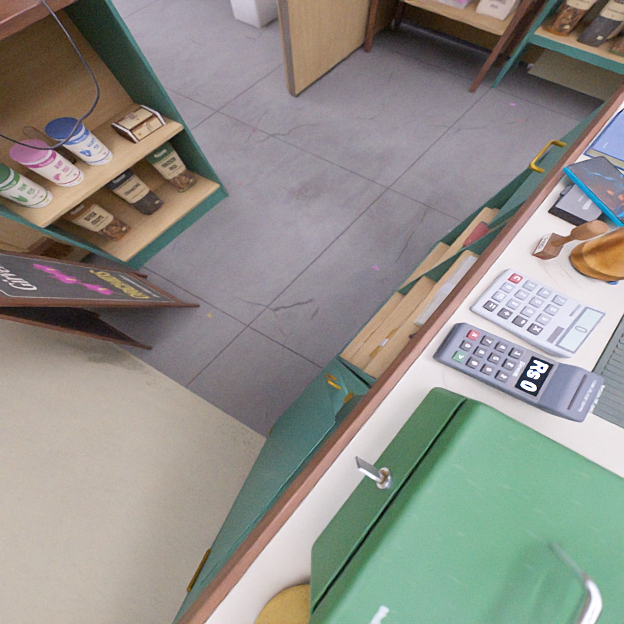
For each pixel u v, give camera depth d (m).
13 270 0.670
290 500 0.255
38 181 0.852
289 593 0.221
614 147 0.364
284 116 1.553
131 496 0.520
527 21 1.406
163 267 1.276
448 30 1.681
